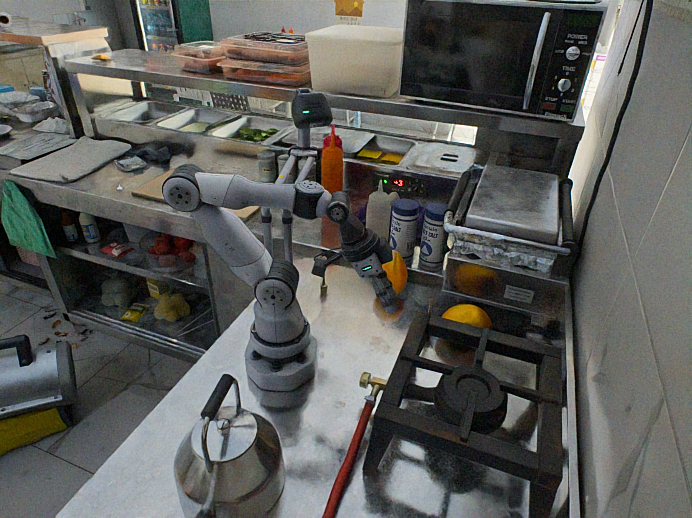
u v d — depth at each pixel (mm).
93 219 1974
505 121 1383
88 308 2161
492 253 1037
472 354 1001
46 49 1891
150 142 1964
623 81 1039
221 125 1948
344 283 1208
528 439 825
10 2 4564
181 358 1959
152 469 757
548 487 635
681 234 515
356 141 1810
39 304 2407
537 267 1015
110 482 737
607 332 707
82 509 700
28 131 2170
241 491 649
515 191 1142
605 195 947
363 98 1511
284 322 839
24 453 1692
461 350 1010
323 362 969
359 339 1031
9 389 1574
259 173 1752
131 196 1618
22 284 2399
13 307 2382
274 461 691
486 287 1062
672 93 666
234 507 649
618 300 690
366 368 958
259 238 1435
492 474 766
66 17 5125
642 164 733
